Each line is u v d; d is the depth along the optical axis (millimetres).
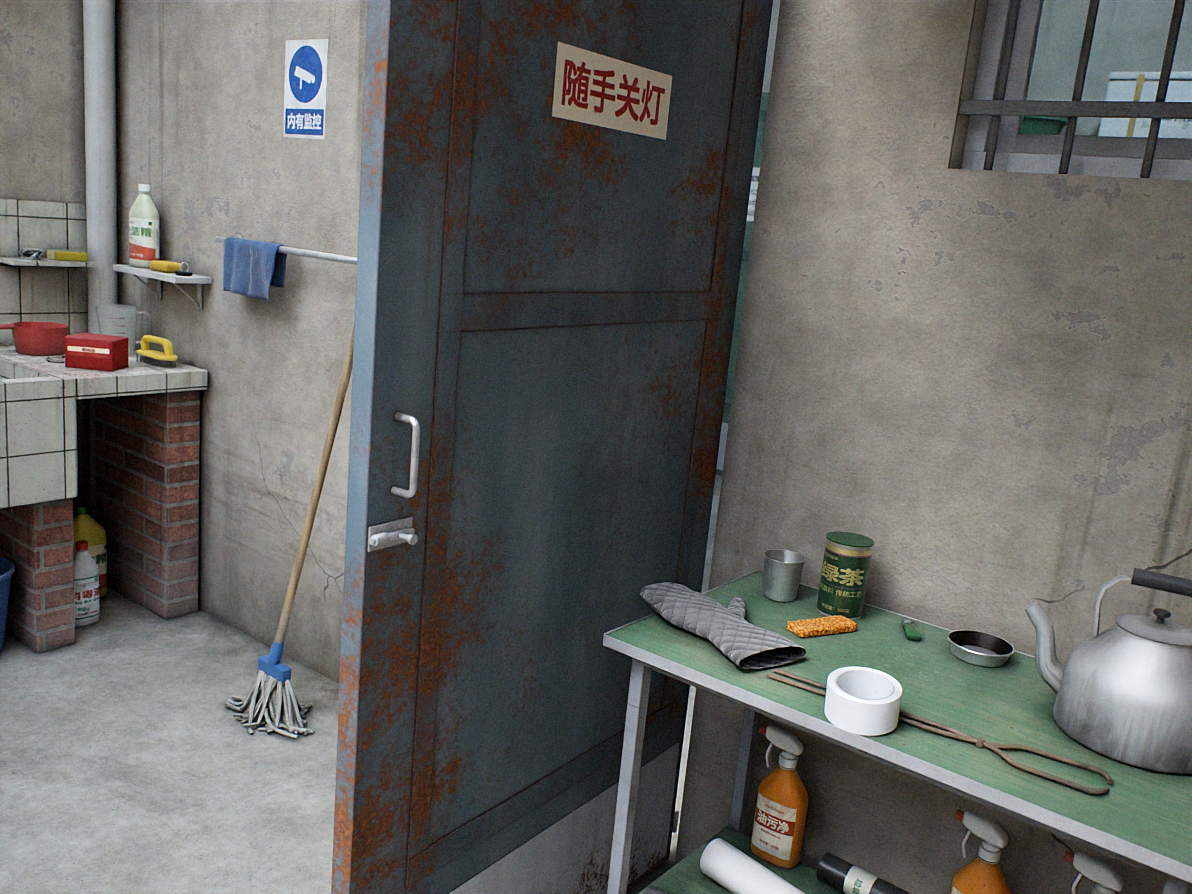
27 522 2933
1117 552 1669
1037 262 1692
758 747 2133
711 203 1881
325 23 2691
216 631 3259
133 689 2846
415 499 1421
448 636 1536
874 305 1870
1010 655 1745
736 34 1833
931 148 1775
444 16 1287
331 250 2784
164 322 3337
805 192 1926
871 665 1650
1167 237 1573
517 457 1581
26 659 2958
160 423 3185
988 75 1761
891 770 1957
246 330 3065
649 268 1763
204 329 3201
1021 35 1758
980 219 1739
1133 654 1415
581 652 1838
